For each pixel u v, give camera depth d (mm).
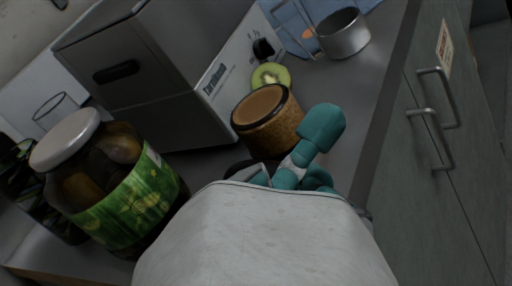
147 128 615
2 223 698
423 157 660
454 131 813
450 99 687
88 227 458
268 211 123
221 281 98
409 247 577
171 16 498
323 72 596
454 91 845
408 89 640
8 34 748
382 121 495
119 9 497
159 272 114
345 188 419
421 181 641
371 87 513
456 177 790
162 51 484
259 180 188
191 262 107
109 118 870
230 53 571
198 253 108
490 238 949
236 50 582
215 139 572
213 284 97
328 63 606
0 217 696
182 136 596
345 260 112
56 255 624
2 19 743
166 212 477
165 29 489
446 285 679
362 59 567
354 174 426
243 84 585
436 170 681
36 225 733
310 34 694
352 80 545
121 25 478
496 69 1518
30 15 781
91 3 880
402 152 594
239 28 592
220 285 97
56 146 432
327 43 583
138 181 453
